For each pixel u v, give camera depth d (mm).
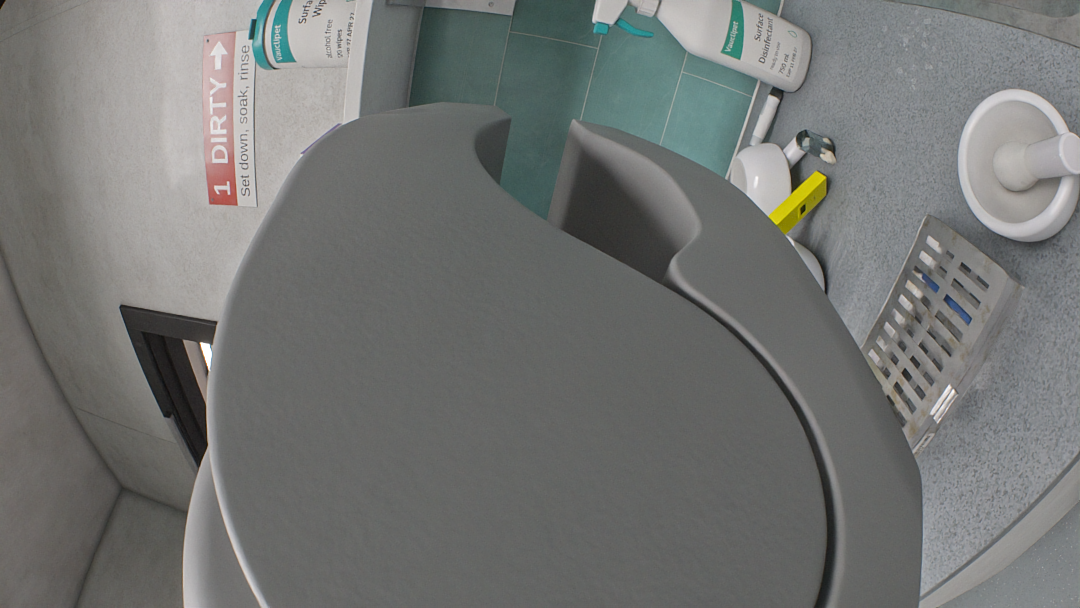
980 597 635
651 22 512
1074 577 379
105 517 1098
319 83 539
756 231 59
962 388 231
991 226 181
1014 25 146
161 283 711
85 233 606
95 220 594
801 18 439
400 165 51
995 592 595
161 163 562
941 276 266
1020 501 164
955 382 226
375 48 370
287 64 402
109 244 635
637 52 540
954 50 218
